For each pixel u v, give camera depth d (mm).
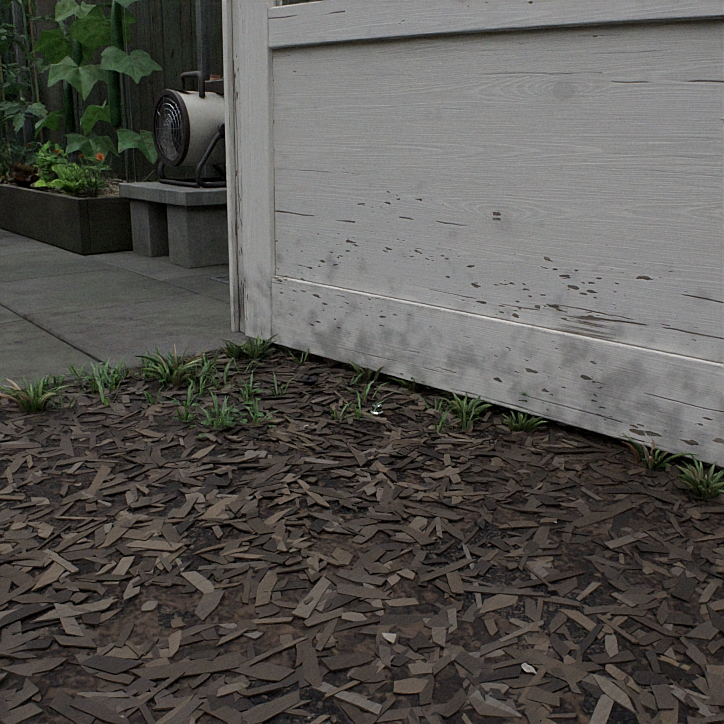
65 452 858
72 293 1679
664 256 818
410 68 976
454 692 500
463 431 943
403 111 999
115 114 2509
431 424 966
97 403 1017
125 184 2150
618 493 786
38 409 987
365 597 601
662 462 862
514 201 923
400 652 538
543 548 679
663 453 837
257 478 804
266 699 493
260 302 1263
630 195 827
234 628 559
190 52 2959
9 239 2488
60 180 2408
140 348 1268
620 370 872
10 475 792
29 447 865
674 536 700
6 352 1229
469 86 926
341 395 1074
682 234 800
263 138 1168
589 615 582
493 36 889
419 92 976
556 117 862
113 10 2397
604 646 548
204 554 662
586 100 834
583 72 828
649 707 487
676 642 552
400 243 1055
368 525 715
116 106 2503
